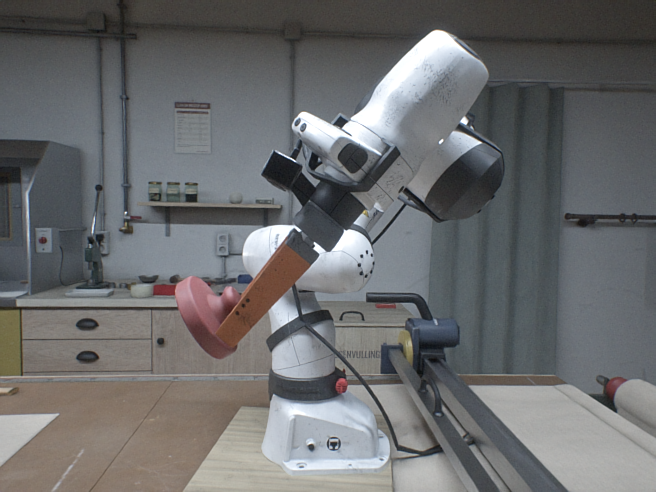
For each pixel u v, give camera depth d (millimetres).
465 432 946
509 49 2922
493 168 530
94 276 2591
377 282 2983
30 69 2785
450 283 2932
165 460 830
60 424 964
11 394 1109
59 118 2812
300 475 761
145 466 811
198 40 2822
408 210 2961
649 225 3049
